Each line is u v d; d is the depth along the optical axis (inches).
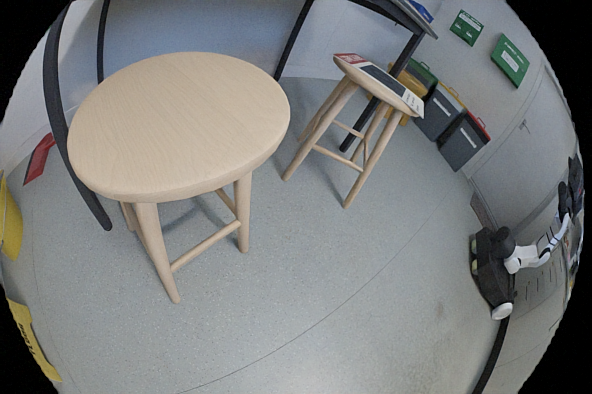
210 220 25.09
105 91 7.02
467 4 24.22
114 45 18.75
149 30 21.48
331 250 28.22
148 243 10.45
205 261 22.38
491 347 26.14
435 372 21.04
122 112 6.76
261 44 38.74
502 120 42.64
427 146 60.17
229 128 7.94
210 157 7.07
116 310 15.35
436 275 32.13
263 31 35.63
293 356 19.51
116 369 11.19
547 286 15.39
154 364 13.97
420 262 32.36
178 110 7.76
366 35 47.95
